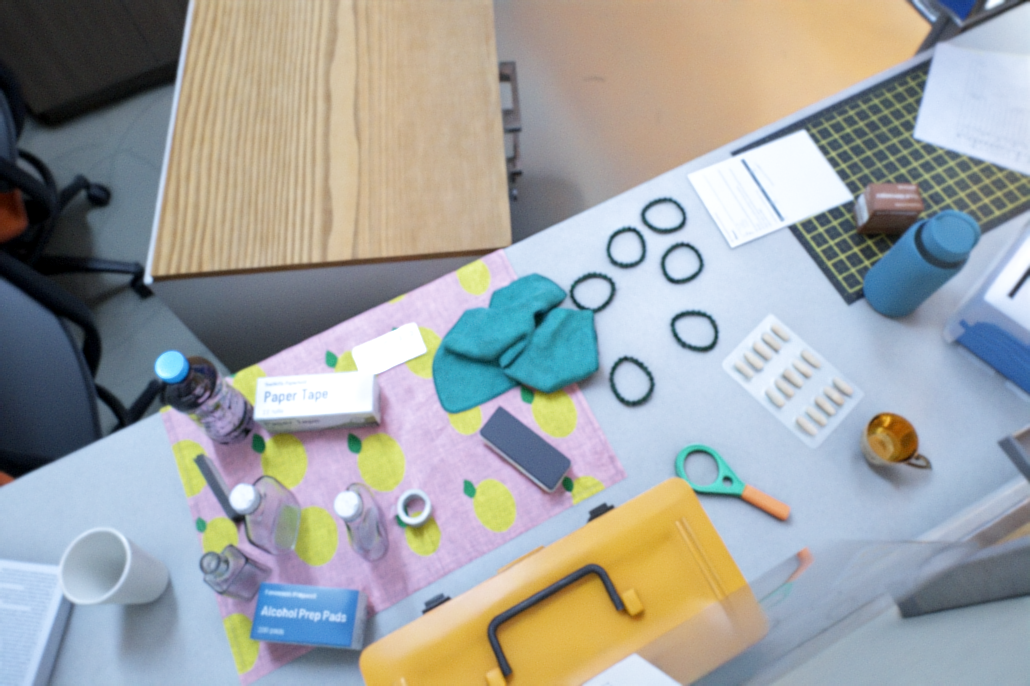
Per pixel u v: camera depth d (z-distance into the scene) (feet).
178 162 4.093
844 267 3.379
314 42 4.441
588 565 2.275
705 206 3.549
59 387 4.057
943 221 2.844
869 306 3.301
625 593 2.240
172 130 4.191
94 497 3.043
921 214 3.486
